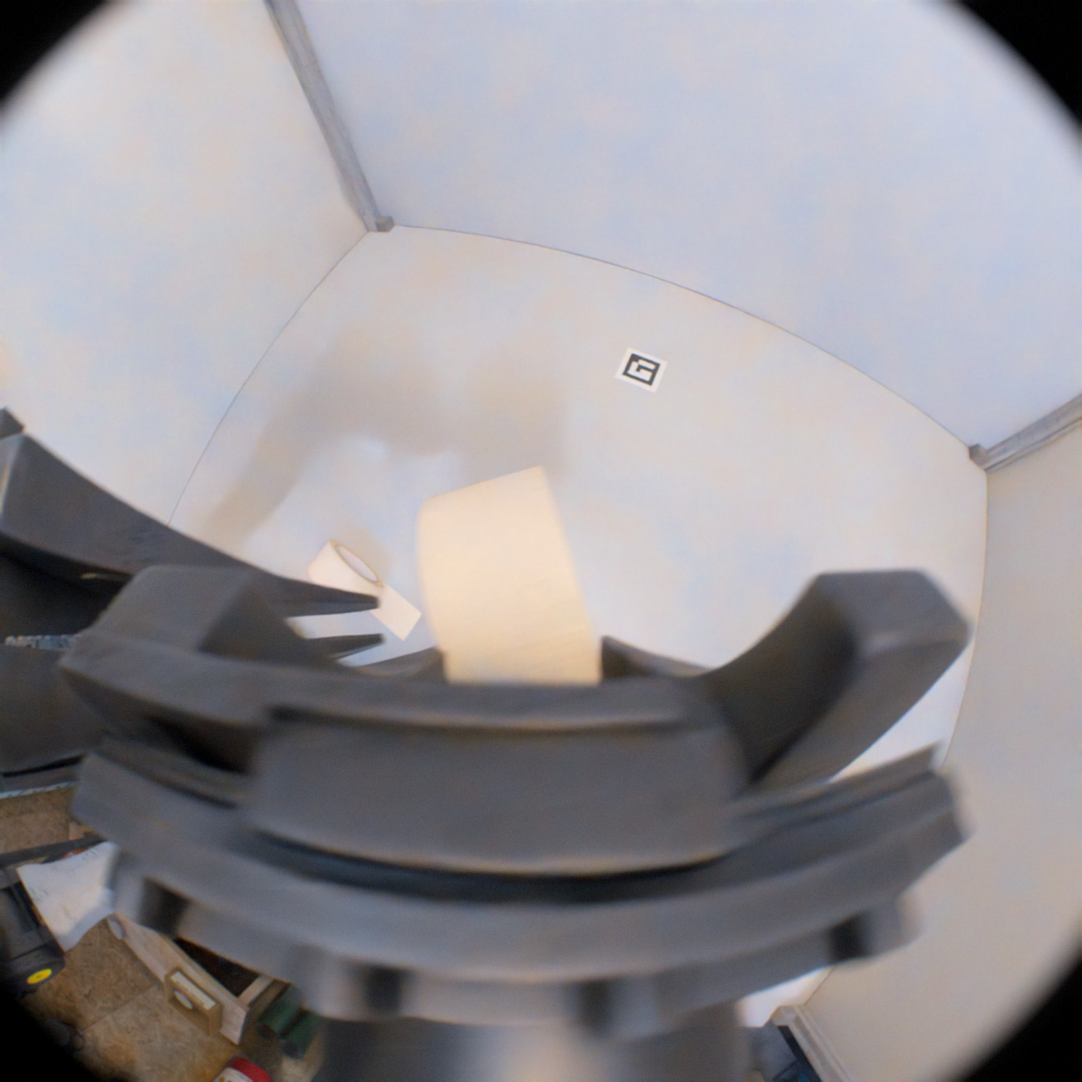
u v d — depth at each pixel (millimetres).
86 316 272
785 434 499
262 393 582
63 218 168
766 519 475
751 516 477
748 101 243
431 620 107
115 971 402
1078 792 121
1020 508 362
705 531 478
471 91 343
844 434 493
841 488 476
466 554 110
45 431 277
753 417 508
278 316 590
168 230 316
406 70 315
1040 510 316
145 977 477
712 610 456
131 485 447
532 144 413
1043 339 223
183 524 540
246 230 432
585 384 535
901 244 292
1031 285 188
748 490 485
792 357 527
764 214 377
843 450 488
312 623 486
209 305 450
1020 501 364
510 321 570
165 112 190
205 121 249
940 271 282
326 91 348
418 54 287
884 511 463
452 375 554
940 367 399
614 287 575
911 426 489
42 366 240
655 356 539
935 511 455
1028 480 349
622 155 387
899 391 494
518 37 249
